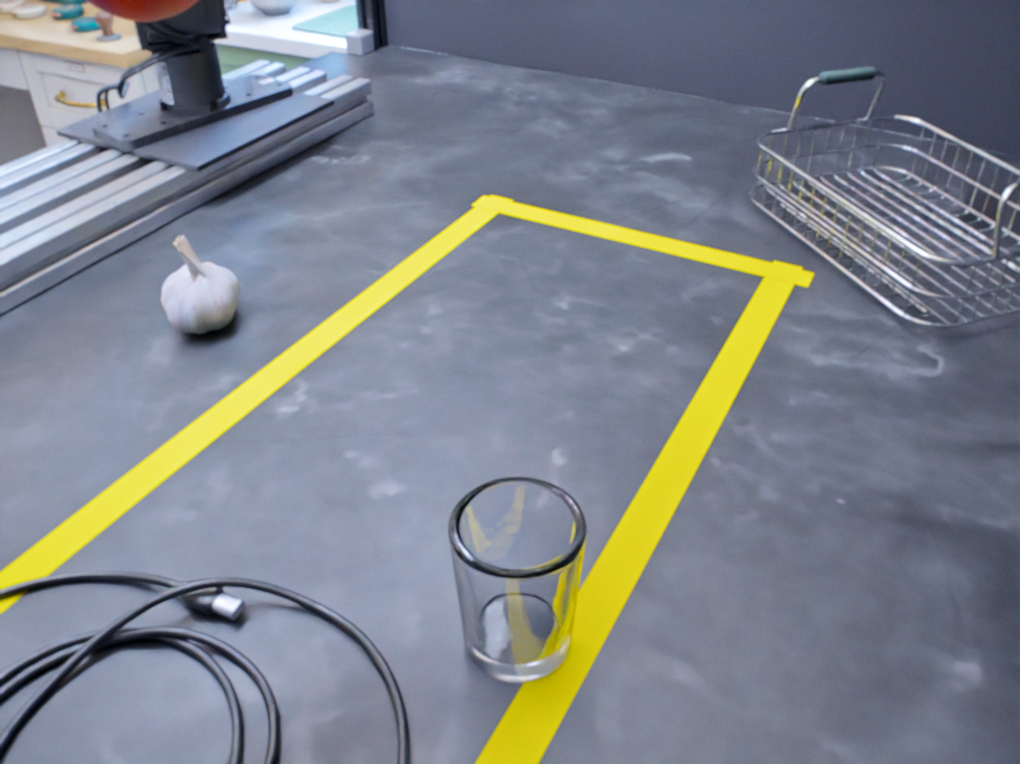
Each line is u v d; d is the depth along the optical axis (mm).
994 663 417
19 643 426
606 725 393
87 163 802
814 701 402
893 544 480
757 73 1009
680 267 725
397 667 418
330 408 576
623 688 408
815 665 418
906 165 898
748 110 1023
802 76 987
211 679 411
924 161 907
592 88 1083
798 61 980
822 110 996
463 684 410
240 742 381
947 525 491
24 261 672
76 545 478
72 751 380
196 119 849
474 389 593
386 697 404
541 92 1071
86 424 563
